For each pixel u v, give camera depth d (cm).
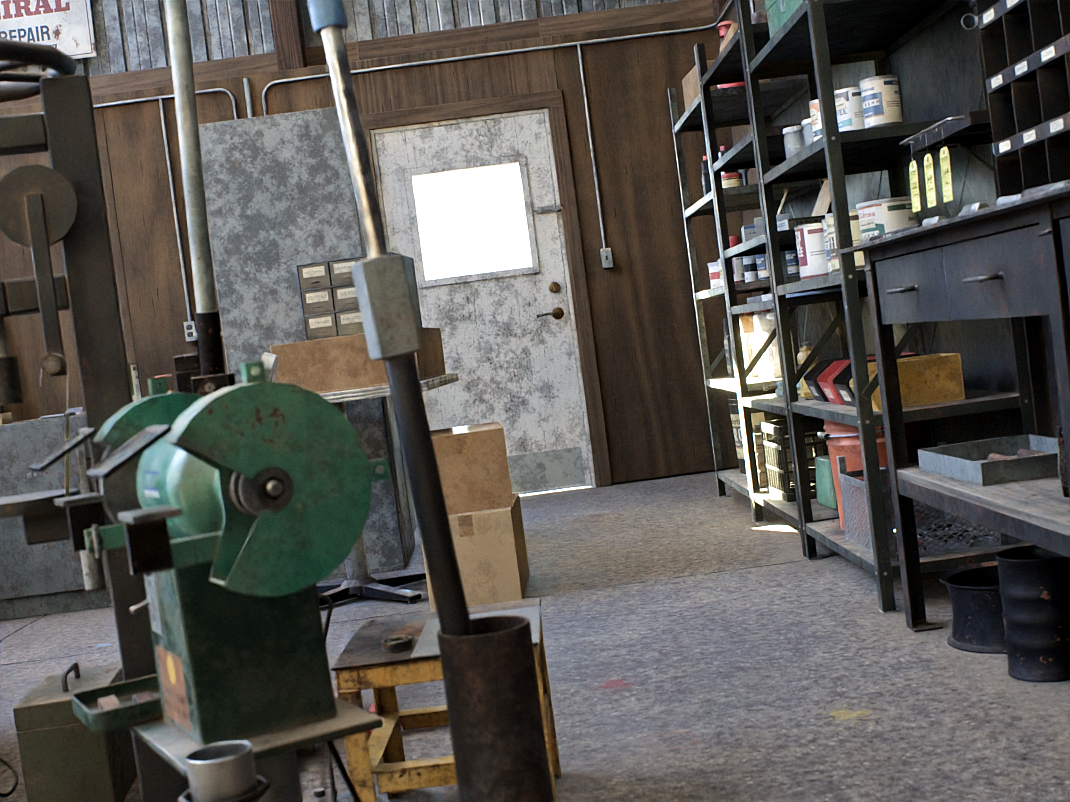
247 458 147.2
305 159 530.9
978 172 373.4
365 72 730.1
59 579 536.8
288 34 729.6
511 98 730.5
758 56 422.2
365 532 537.2
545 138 733.8
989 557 357.0
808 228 424.7
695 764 254.6
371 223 163.4
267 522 148.1
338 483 152.1
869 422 354.6
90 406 200.5
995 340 377.5
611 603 417.7
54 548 536.3
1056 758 231.3
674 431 741.2
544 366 738.7
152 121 728.8
